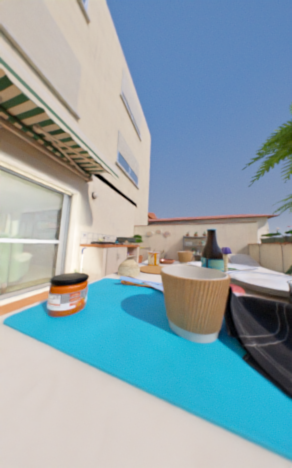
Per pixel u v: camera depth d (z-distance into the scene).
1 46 0.751
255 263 2.640
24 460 0.071
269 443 0.078
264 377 0.117
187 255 0.810
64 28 1.938
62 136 1.436
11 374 0.117
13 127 1.375
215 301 0.152
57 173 1.845
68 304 0.205
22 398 0.099
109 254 2.156
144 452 0.075
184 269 0.245
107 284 0.371
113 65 3.223
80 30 2.227
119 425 0.086
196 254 3.393
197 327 0.154
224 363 0.130
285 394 0.104
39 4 1.584
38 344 0.152
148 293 0.310
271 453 0.076
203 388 0.107
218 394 0.102
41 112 1.168
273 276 0.438
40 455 0.073
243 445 0.078
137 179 4.785
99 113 2.718
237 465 0.071
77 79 2.140
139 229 4.411
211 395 0.102
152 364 0.127
